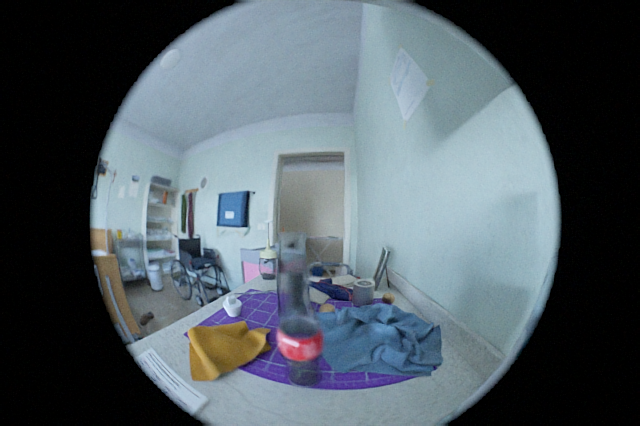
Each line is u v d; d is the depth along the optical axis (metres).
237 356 0.126
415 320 0.239
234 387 0.072
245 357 0.134
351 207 1.730
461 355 0.089
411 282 0.381
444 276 0.233
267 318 0.273
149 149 1.040
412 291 0.341
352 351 0.180
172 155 1.737
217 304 0.279
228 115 1.558
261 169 1.844
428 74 0.169
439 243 0.268
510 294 0.055
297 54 0.770
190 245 1.518
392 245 0.580
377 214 0.837
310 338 0.112
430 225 0.311
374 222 0.905
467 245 0.176
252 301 0.339
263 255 0.530
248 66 0.794
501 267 0.089
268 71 0.949
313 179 3.568
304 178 3.587
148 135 0.874
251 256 1.134
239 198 1.740
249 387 0.083
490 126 0.081
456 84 0.107
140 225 1.107
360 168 1.436
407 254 0.434
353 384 0.109
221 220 1.749
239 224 1.729
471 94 0.086
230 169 1.894
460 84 0.097
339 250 3.450
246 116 1.699
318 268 3.470
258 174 1.845
